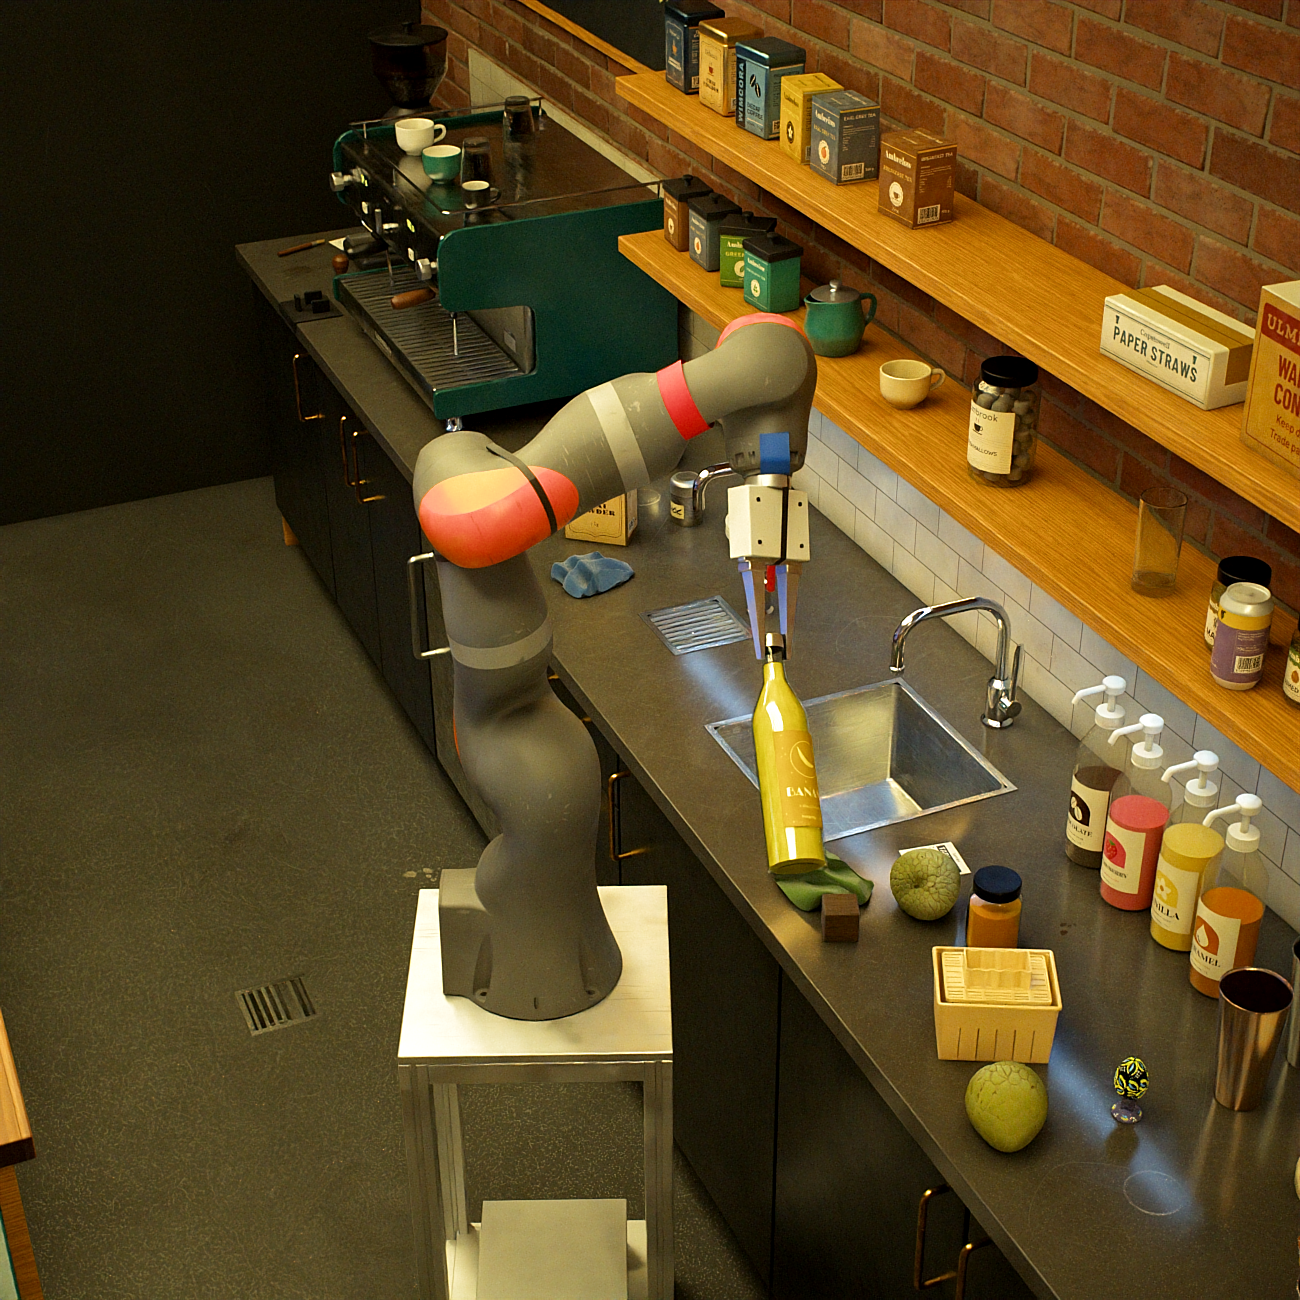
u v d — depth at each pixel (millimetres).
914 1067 2737
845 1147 2971
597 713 3516
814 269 3963
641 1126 3929
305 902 4541
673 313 4487
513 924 2873
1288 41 2612
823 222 3344
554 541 4042
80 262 5856
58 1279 3624
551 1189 3792
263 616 5639
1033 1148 2605
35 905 4546
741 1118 3356
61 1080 4061
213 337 6117
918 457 3272
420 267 4258
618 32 4523
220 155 5872
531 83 5200
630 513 4003
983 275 3060
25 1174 3843
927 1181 2732
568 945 2894
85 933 4458
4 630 5594
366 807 4851
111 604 5709
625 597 3845
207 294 6048
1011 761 3357
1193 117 2819
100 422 6101
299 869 4646
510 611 2627
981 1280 2642
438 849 4703
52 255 5816
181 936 4445
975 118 3332
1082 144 3068
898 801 3607
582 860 2836
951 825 3206
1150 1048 2762
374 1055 4111
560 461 2511
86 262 5863
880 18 3537
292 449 5538
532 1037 2882
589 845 2829
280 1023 4316
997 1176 2565
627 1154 3865
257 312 5582
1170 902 2897
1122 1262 2442
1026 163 3218
